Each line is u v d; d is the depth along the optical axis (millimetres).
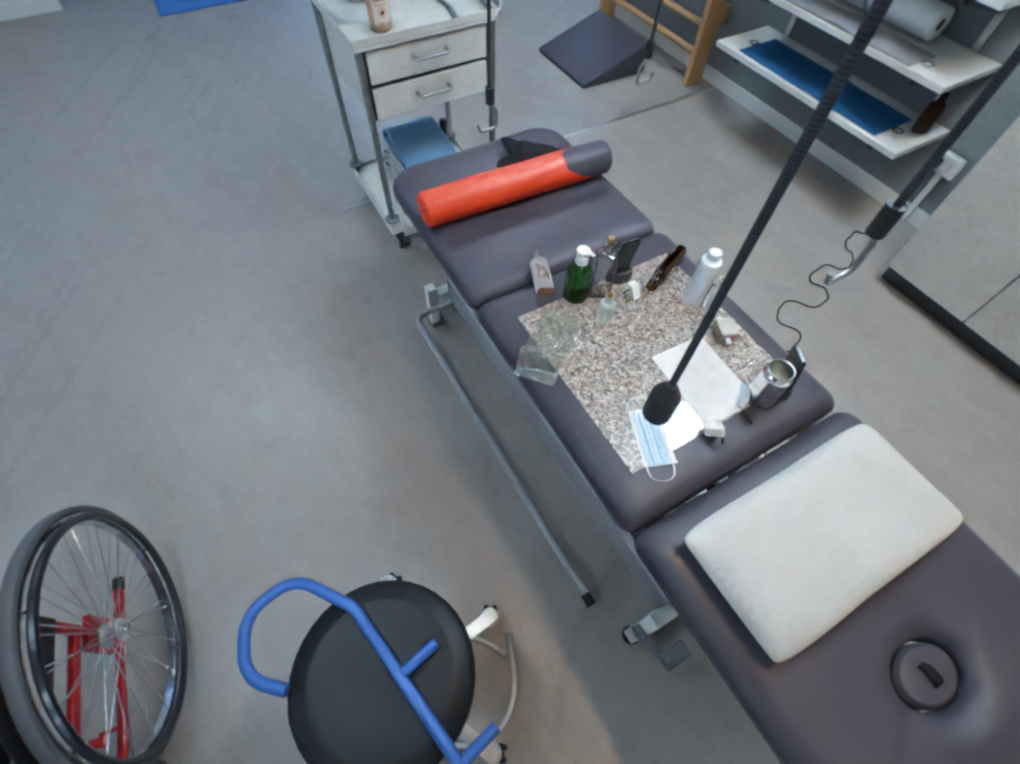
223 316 2029
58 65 3006
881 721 843
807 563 894
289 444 1739
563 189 1558
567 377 1192
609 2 3346
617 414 1142
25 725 866
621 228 1476
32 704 879
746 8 2686
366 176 2301
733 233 2351
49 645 1004
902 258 2056
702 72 3005
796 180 2571
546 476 1697
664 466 1079
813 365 1962
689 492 1069
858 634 913
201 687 1358
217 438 1745
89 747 939
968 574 972
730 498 1048
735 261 368
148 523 1586
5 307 2030
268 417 1792
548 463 1722
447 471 1699
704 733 1327
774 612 858
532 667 1399
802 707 851
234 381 1868
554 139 1697
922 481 994
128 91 2874
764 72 2366
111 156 2558
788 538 916
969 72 1872
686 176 2569
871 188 2499
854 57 250
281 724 1318
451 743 905
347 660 988
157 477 1666
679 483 1064
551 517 1623
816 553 902
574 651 1422
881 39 1985
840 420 1156
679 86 3026
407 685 948
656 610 1325
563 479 1692
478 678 1382
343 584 1503
